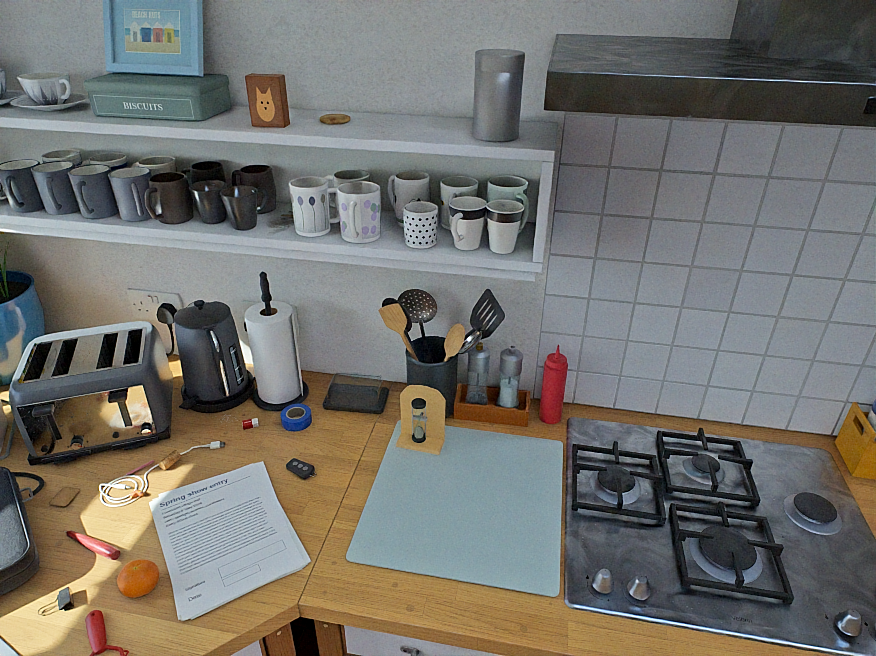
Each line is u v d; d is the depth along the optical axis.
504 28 1.117
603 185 1.218
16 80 1.353
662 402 1.449
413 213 1.119
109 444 1.320
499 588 1.059
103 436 1.306
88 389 1.250
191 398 1.441
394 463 1.310
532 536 1.148
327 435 1.394
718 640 0.982
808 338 1.299
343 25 1.166
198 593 1.037
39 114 1.190
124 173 1.272
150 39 1.184
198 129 1.105
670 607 1.026
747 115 0.708
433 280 1.409
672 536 1.153
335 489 1.252
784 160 1.132
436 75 1.180
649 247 1.264
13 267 1.630
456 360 1.395
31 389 1.226
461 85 1.181
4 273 1.469
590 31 1.093
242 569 1.079
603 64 0.772
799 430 1.417
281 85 1.085
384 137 1.065
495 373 1.508
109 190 1.263
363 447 1.361
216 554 1.105
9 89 1.368
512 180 1.227
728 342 1.339
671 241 1.249
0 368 1.501
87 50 1.288
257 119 1.114
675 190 1.197
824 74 0.721
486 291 1.352
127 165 1.350
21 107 1.243
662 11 1.057
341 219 1.167
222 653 0.976
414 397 1.317
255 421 1.415
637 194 1.215
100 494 1.230
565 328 1.398
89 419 1.276
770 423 1.422
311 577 1.074
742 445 1.372
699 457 1.307
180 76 1.194
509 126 1.036
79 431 1.281
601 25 1.085
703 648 0.970
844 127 1.087
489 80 0.997
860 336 1.275
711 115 0.715
